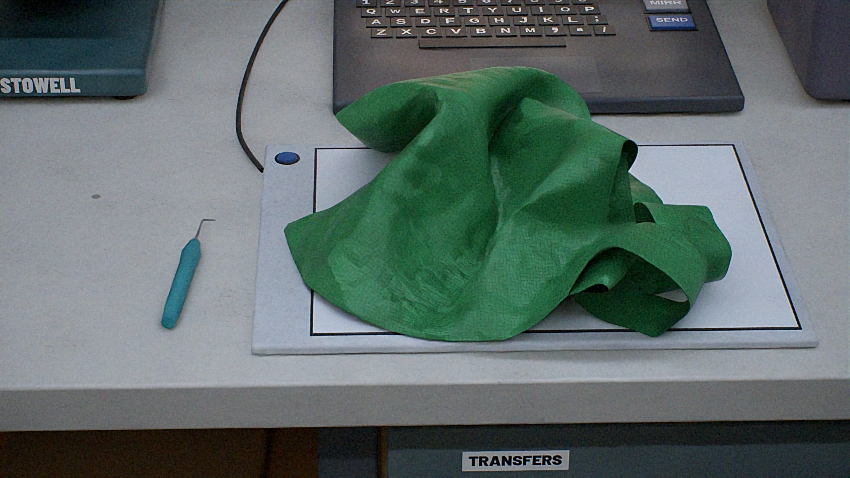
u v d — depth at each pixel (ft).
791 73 5.134
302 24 5.376
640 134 4.828
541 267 4.063
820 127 4.869
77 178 4.611
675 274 3.883
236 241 4.366
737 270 4.222
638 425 4.108
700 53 5.102
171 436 6.098
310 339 3.981
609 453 4.134
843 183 4.621
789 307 4.096
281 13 5.438
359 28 5.232
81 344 4.005
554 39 5.164
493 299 3.993
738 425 4.112
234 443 6.068
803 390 3.944
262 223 4.386
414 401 3.924
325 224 4.227
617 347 3.992
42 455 6.005
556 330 4.010
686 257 3.943
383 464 4.210
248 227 4.420
